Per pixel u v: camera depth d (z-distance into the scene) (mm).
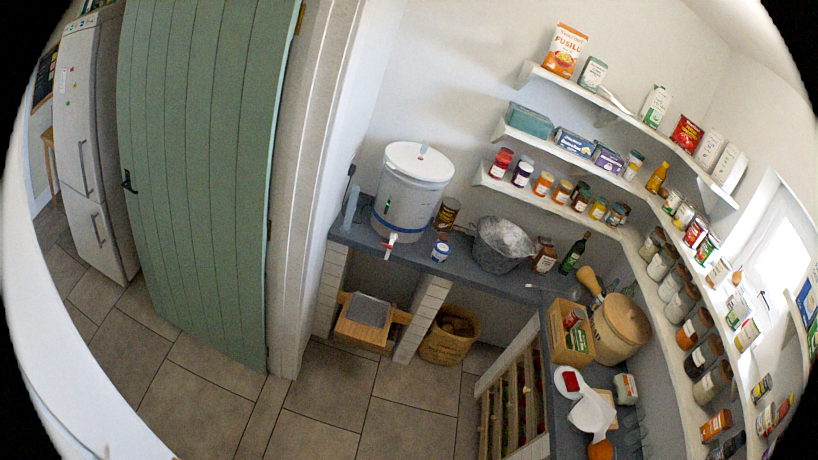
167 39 827
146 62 884
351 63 886
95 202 1383
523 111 1397
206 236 1273
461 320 2190
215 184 1112
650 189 1496
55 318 166
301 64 871
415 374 2164
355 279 2325
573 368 1389
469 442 1887
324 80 894
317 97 925
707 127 1313
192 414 1479
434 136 1695
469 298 2284
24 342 104
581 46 1221
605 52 1310
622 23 1206
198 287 1493
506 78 1477
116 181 1477
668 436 1026
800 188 627
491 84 1505
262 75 859
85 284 1674
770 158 838
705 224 1197
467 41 1404
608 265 1982
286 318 1518
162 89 937
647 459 1070
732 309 822
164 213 1270
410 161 1527
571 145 1431
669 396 1138
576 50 1223
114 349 1502
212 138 1009
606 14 1201
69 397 173
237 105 926
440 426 1927
